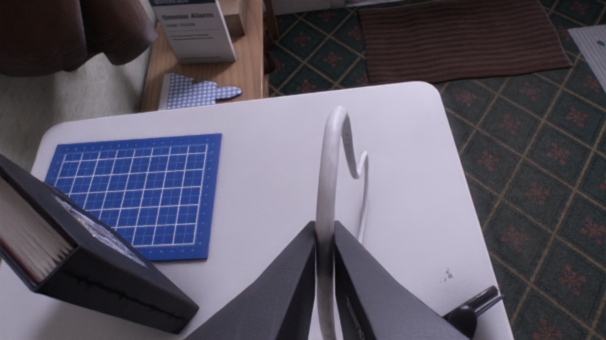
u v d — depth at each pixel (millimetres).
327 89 1552
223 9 1028
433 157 508
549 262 1144
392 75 1542
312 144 535
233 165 530
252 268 457
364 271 93
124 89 948
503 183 1282
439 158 506
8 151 577
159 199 511
